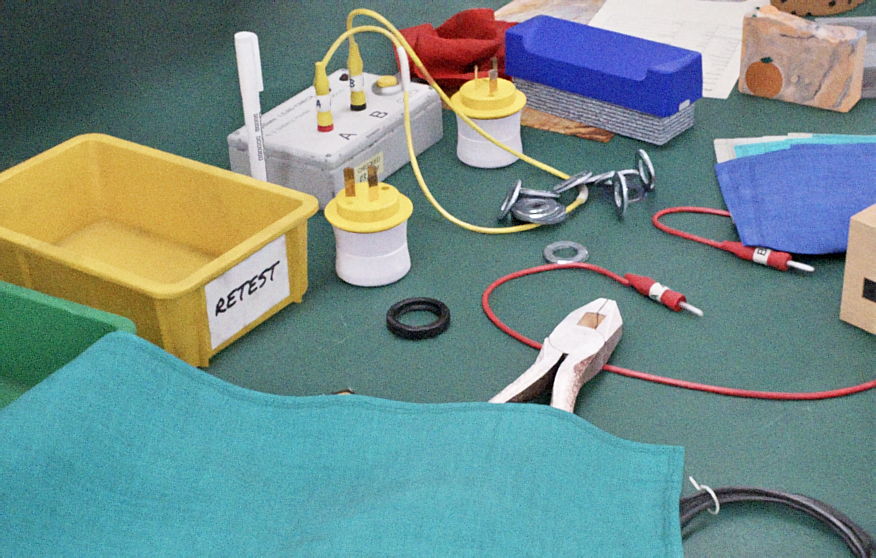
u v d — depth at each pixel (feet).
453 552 2.245
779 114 3.712
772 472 2.476
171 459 2.440
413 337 2.868
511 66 3.754
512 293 3.009
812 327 2.856
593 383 2.721
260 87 3.141
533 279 3.054
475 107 3.443
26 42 4.345
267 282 2.911
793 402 2.645
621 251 3.140
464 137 3.500
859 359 2.755
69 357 2.672
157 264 3.155
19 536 2.308
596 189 3.394
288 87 3.980
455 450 2.436
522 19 4.344
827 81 3.692
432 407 2.575
